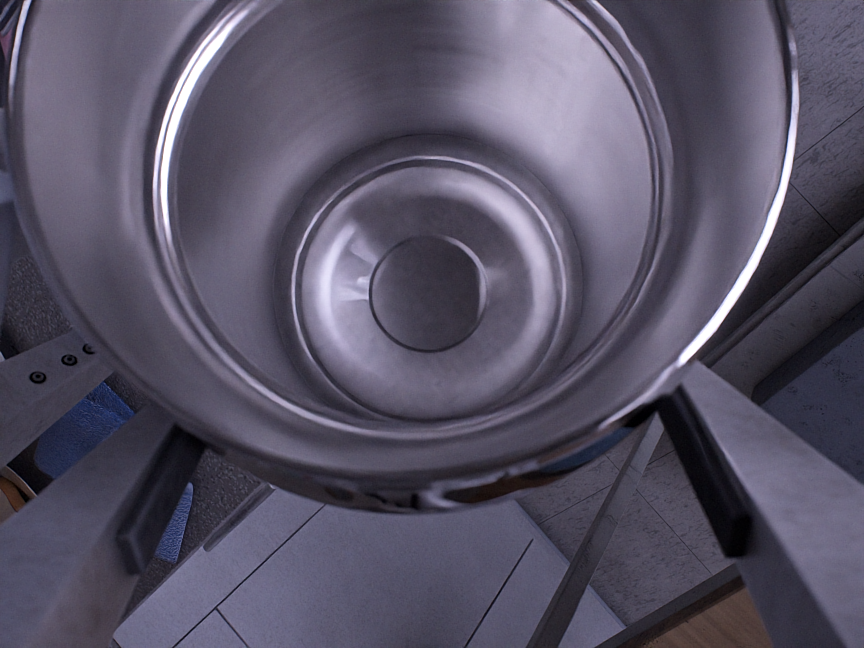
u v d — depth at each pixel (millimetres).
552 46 120
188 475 95
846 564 64
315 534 1225
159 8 87
